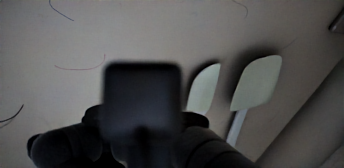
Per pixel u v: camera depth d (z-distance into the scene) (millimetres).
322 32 489
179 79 89
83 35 364
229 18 415
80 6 341
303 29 471
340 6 465
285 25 455
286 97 571
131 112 86
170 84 88
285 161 710
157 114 87
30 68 370
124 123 86
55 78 390
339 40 514
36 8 327
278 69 483
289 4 431
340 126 615
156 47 408
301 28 469
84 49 376
